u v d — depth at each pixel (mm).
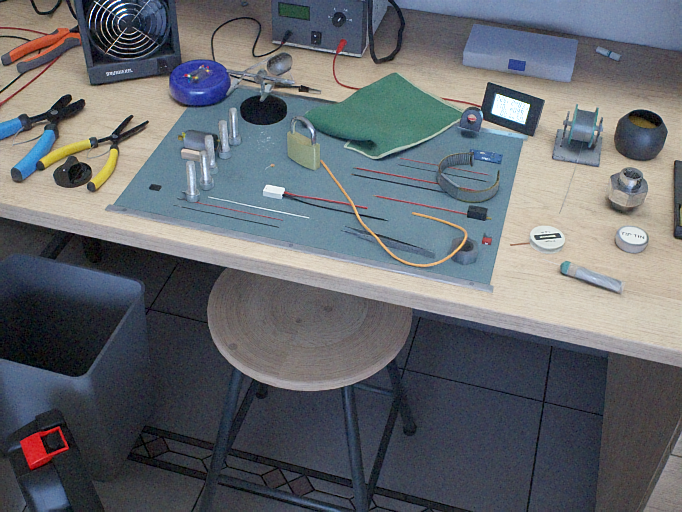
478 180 1154
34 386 1474
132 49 1325
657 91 1330
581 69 1373
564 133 1190
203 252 1055
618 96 1317
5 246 2150
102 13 1276
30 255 1632
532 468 1707
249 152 1190
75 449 1330
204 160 1099
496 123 1253
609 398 1706
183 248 1060
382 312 1349
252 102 1247
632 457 1327
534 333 986
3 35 1413
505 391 1847
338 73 1349
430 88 1322
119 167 1163
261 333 1313
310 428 1767
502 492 1666
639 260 1047
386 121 1238
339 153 1192
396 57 1389
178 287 2057
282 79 1208
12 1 1507
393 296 1012
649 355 958
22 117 1208
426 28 1461
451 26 1468
